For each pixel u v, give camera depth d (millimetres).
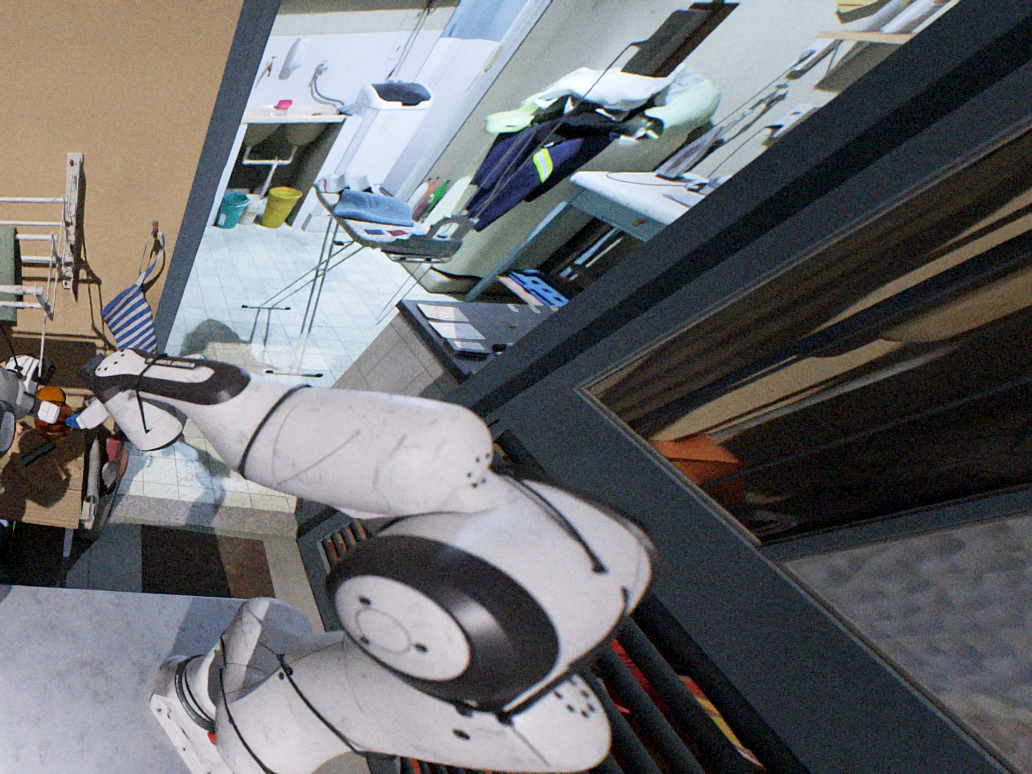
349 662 324
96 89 595
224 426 362
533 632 184
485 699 206
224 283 3214
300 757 387
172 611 861
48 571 1689
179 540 1753
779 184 610
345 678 323
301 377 2434
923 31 514
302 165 3777
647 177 2162
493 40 3339
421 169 3753
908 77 520
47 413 709
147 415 522
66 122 634
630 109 2202
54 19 541
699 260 683
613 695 1213
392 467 248
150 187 693
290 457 308
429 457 236
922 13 1555
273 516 1818
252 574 1641
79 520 1019
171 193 696
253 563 1671
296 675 377
